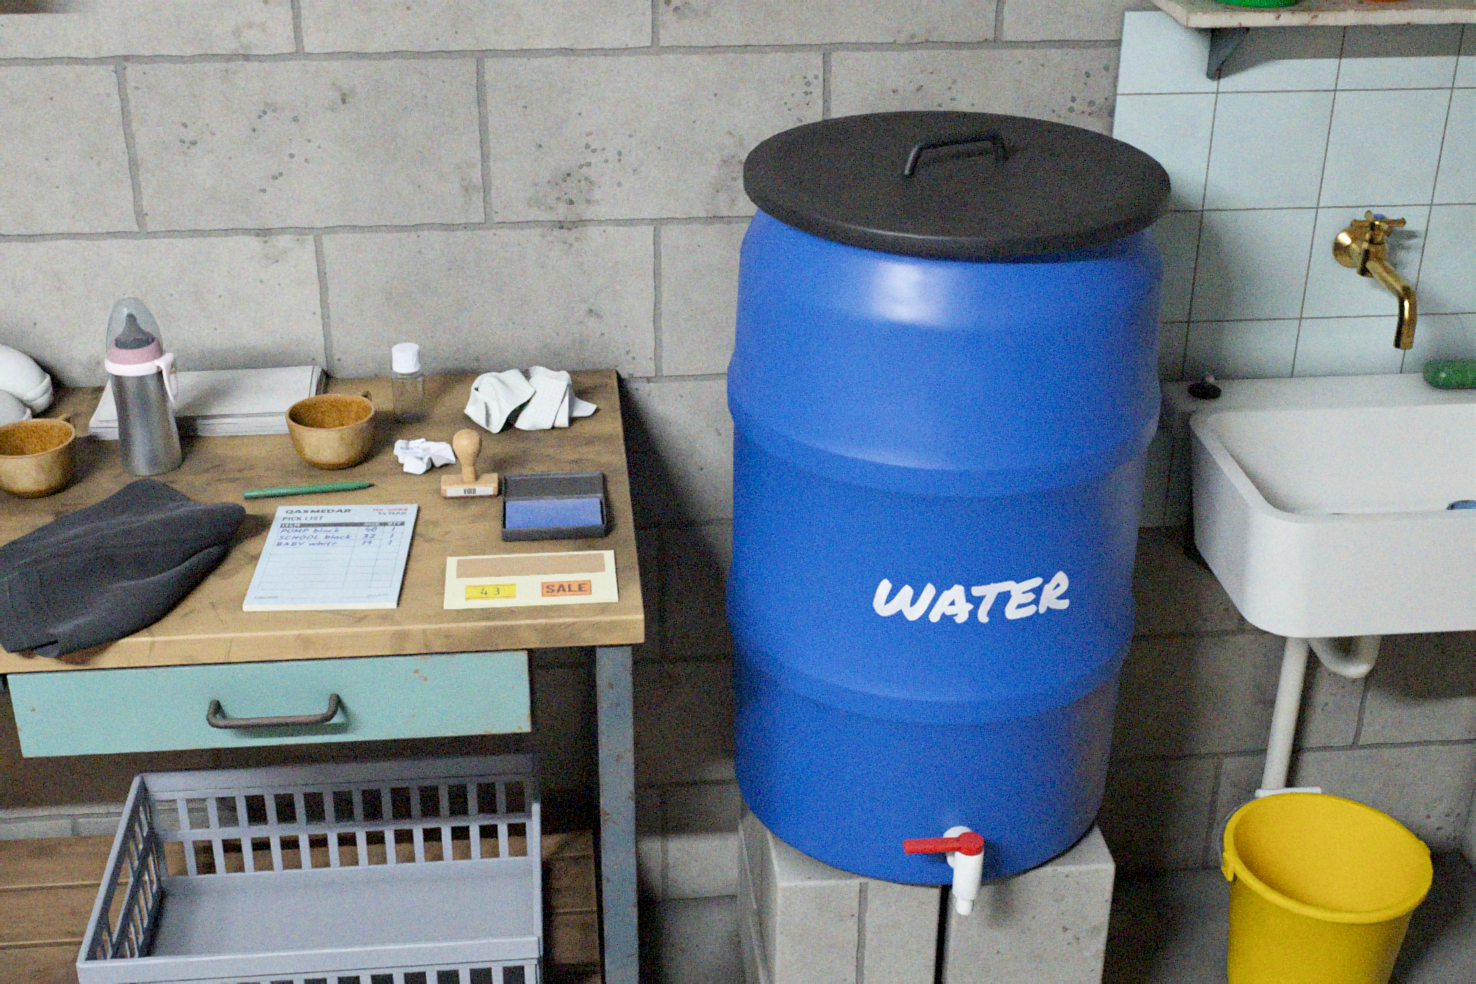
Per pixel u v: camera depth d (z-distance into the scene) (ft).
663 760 8.722
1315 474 7.903
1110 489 6.603
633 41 7.209
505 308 7.643
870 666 6.722
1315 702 8.959
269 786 7.842
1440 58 7.546
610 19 7.162
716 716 8.642
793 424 6.497
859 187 6.425
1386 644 8.849
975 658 6.652
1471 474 7.979
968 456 6.281
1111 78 7.470
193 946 7.741
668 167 7.447
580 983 7.600
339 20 7.059
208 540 6.207
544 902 8.050
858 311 6.188
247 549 6.374
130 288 7.443
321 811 8.654
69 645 5.710
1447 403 7.867
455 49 7.153
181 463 6.961
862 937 7.329
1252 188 7.715
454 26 7.113
